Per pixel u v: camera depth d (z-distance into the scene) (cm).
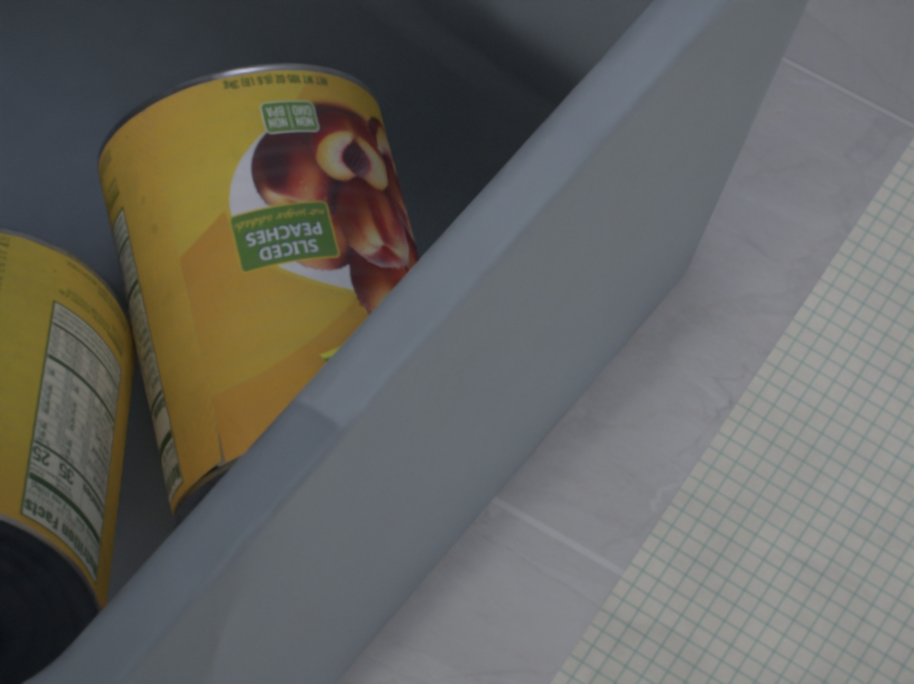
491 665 66.1
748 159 72.3
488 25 71.2
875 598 66.9
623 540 67.5
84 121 72.4
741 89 57.0
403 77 73.0
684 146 55.5
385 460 50.0
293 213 62.0
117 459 61.0
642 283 64.4
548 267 51.1
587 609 66.7
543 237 48.4
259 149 62.7
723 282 70.7
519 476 68.3
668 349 69.9
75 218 71.1
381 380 40.7
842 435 68.8
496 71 72.6
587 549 67.4
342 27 73.7
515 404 59.8
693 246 68.0
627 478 68.3
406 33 73.6
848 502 68.0
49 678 38.7
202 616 44.9
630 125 48.4
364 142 64.4
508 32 70.7
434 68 73.1
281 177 62.4
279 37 73.5
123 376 63.0
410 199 71.3
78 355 60.8
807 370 69.6
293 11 73.9
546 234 48.5
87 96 72.7
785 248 71.2
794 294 70.6
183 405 61.4
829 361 69.7
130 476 67.9
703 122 55.5
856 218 71.6
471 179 71.6
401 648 66.3
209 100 63.3
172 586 39.3
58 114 72.4
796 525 67.7
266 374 60.4
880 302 70.4
